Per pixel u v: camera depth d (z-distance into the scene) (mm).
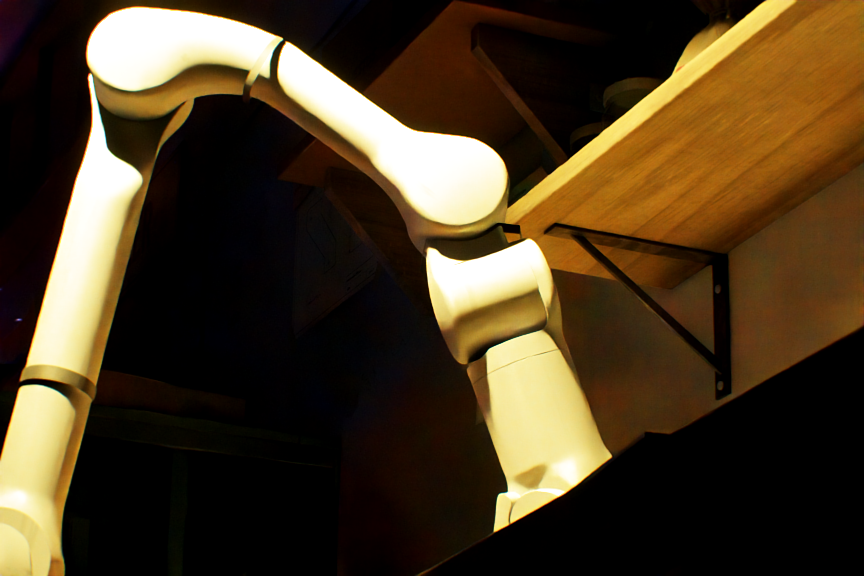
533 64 2513
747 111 1995
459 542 2721
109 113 1686
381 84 2639
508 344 1605
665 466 1082
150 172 1670
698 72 1942
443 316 1622
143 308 3999
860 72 1927
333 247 3226
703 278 2311
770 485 1059
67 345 1601
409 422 2906
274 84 1675
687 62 2088
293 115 1681
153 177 4039
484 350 1623
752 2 2309
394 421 2948
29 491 1567
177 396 2923
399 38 2696
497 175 1638
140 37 1660
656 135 2040
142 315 3998
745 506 1089
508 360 1604
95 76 1656
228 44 1670
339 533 3054
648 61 2486
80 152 4191
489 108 2689
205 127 3844
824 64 1915
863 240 2069
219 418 2945
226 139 3735
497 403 1607
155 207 4000
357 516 3008
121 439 2778
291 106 1677
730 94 1967
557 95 2513
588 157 2099
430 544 2793
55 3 4458
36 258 4717
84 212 1635
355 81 2761
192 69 1661
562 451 1590
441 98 2668
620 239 2237
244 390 3440
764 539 1038
